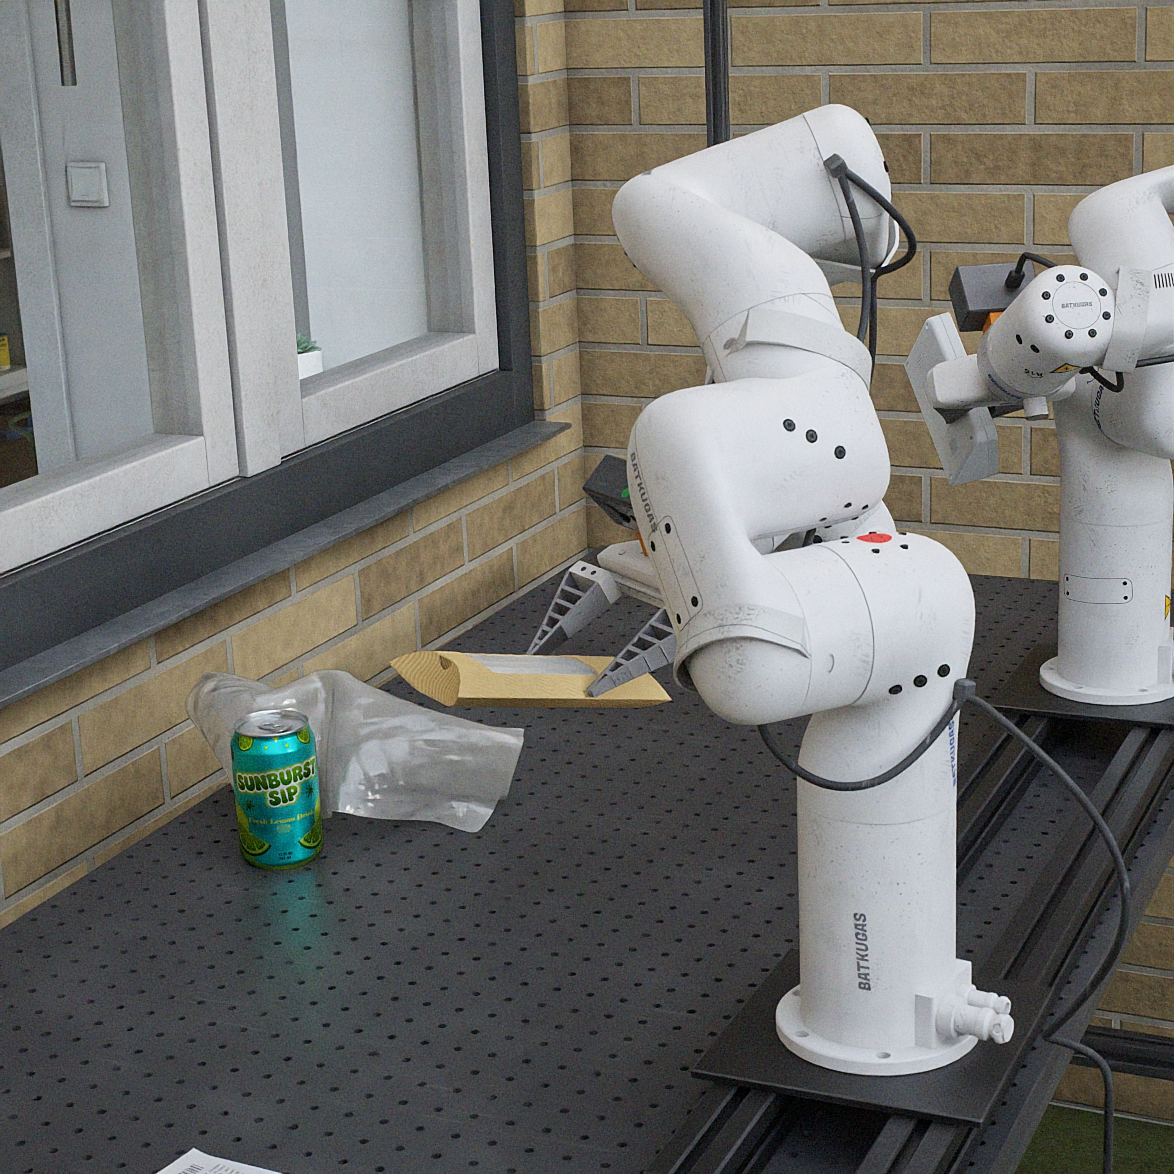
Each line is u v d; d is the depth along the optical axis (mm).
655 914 1709
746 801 1916
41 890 1991
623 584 1668
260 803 1800
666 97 2728
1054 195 2562
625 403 2863
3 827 1938
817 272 1382
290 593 2313
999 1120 1401
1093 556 1952
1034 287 1734
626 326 2833
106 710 2053
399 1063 1503
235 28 2188
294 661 2331
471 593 2666
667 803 1919
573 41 2760
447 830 1883
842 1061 1369
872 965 1362
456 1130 1417
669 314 2804
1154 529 1943
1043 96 2537
